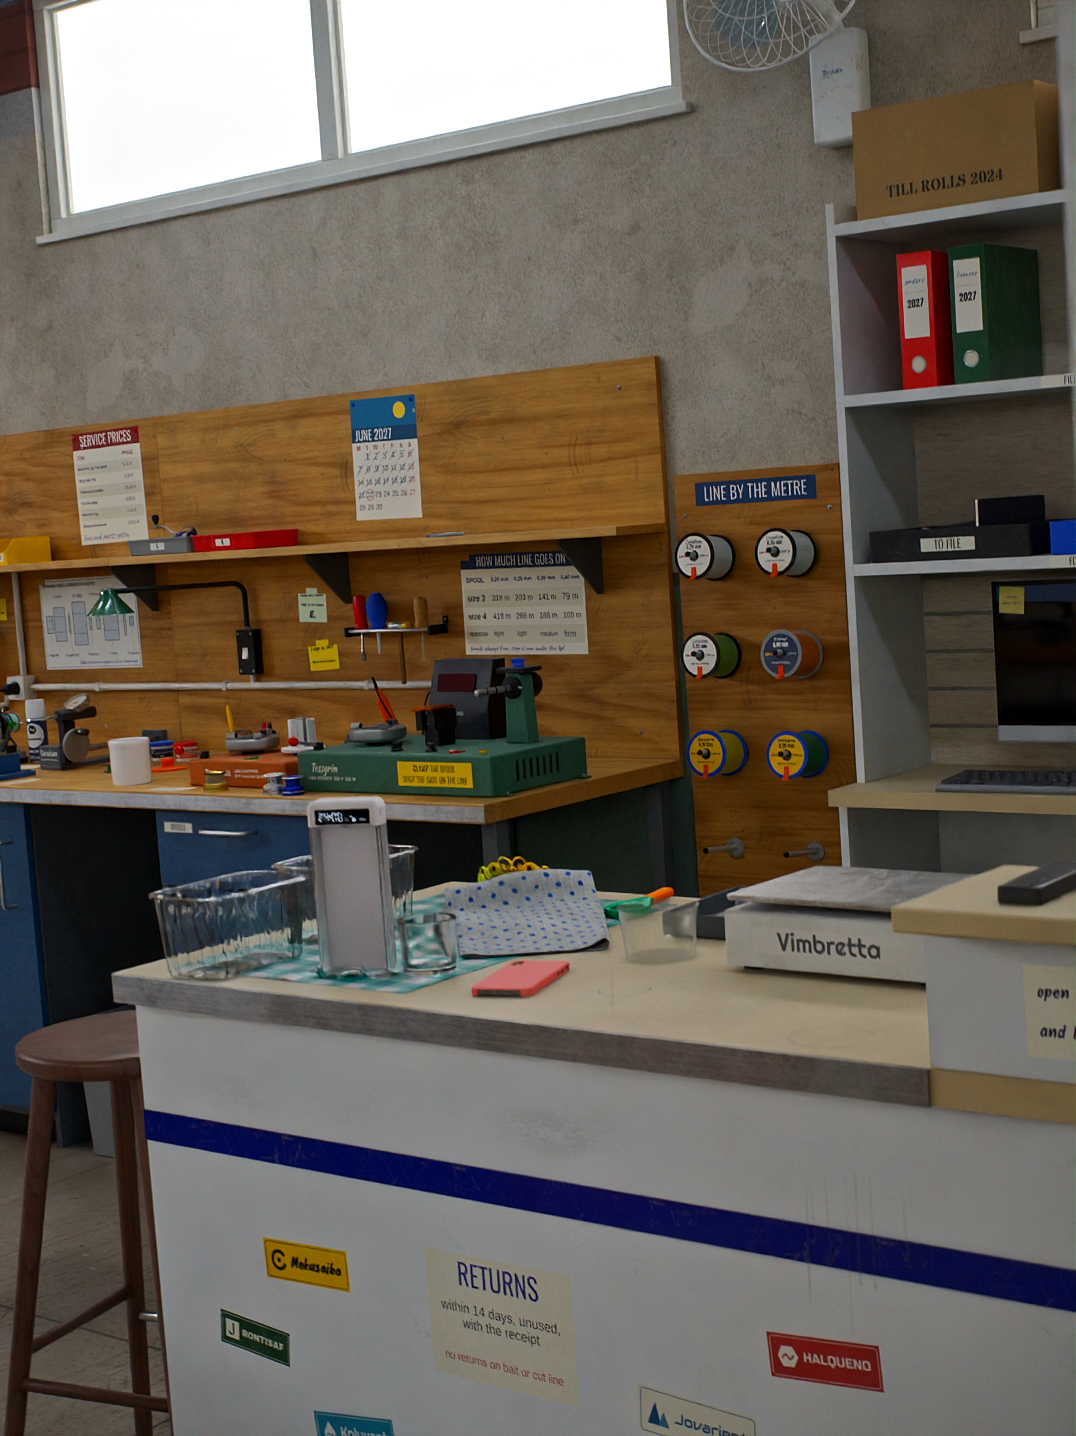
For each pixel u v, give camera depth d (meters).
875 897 2.403
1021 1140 1.993
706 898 2.808
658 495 4.721
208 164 5.576
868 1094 2.059
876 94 4.306
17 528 6.082
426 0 5.071
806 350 4.473
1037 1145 1.983
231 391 5.522
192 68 5.571
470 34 5.003
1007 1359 2.029
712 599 4.663
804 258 4.451
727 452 4.622
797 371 4.492
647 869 4.884
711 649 4.568
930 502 4.317
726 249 4.564
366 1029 2.462
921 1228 2.070
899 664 4.279
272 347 5.415
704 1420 2.259
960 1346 2.059
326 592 5.369
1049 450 4.147
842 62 4.278
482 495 5.027
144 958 5.483
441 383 5.063
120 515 5.807
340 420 5.274
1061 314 4.100
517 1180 2.378
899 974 2.353
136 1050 3.086
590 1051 2.263
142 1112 3.062
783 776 4.488
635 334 4.733
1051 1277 1.987
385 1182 2.505
